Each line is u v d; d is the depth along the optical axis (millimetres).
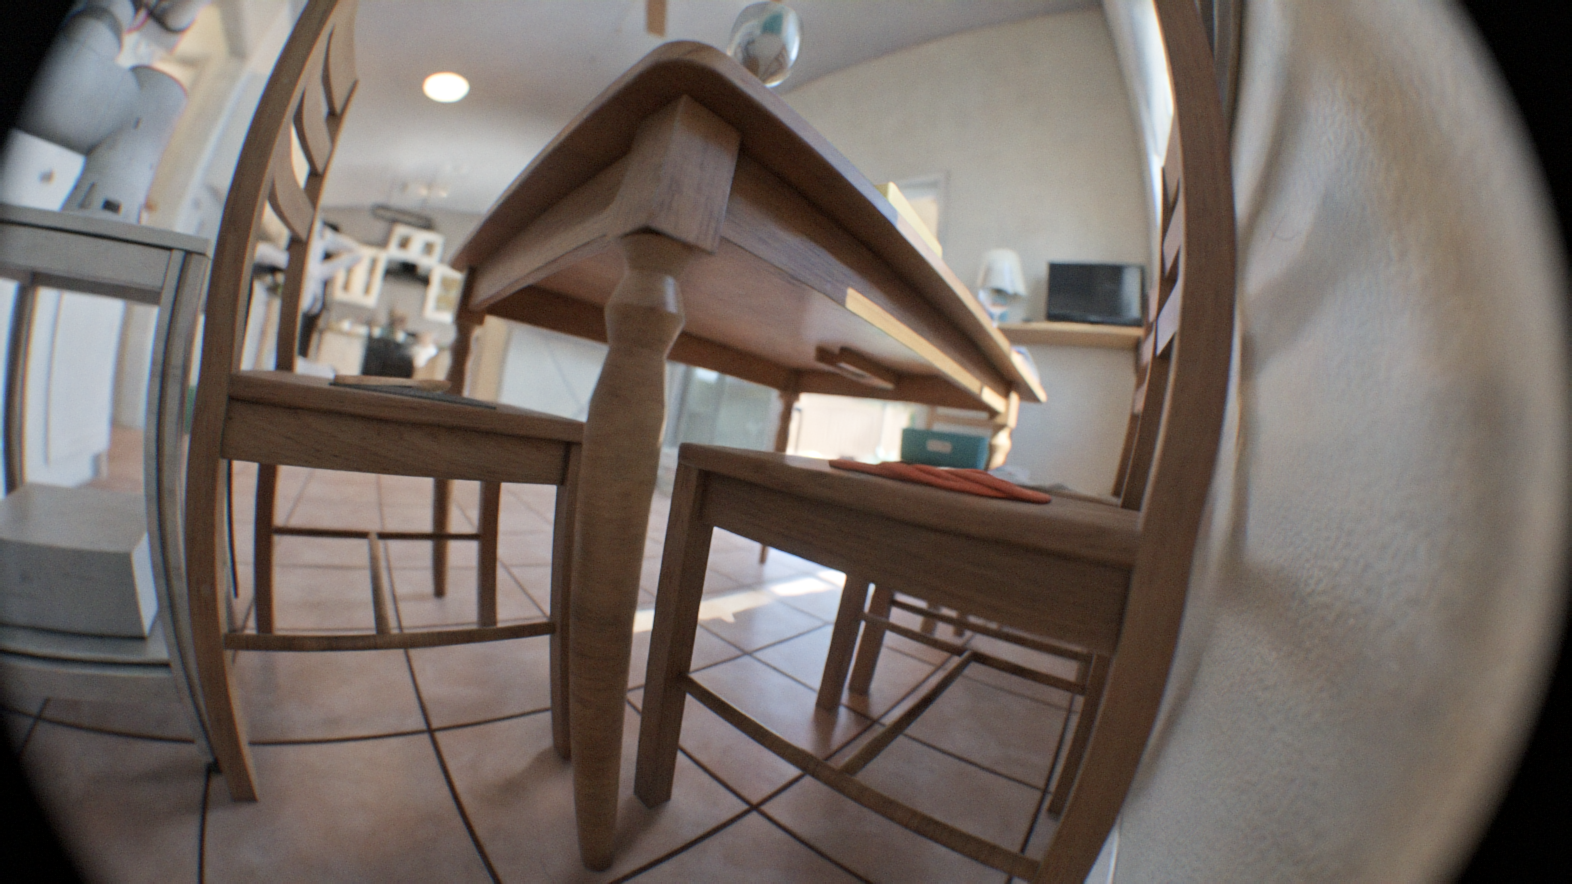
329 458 297
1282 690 138
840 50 2551
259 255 1464
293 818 202
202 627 185
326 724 356
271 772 234
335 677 449
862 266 529
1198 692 285
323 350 4057
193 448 189
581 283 873
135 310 783
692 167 305
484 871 273
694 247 321
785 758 342
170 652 165
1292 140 144
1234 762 158
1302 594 150
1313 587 139
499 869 283
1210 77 156
